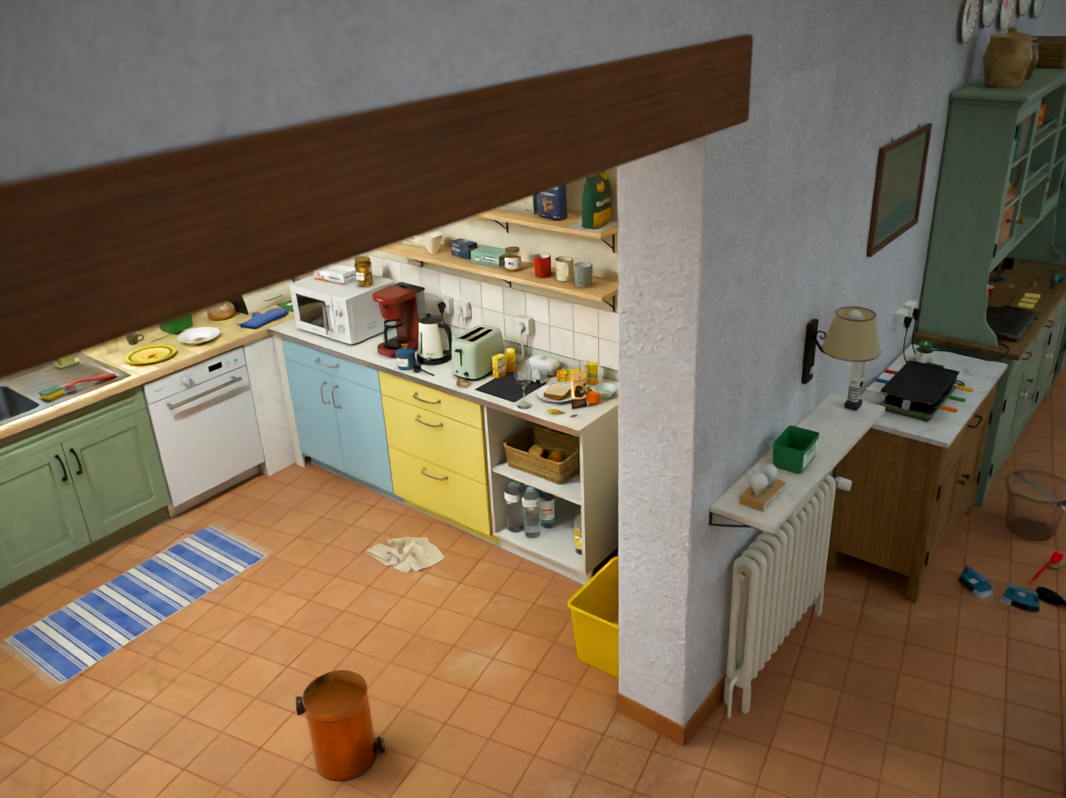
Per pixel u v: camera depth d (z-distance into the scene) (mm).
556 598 4306
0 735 3661
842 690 3715
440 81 1666
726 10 2423
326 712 3271
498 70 1781
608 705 3688
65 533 4508
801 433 3415
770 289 3111
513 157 1852
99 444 4539
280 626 4197
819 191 3249
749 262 2922
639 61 2128
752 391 3202
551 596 4320
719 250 2732
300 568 4589
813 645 3957
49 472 4372
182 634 4172
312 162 1463
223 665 3978
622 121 2130
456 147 1715
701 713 3551
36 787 3422
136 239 1260
